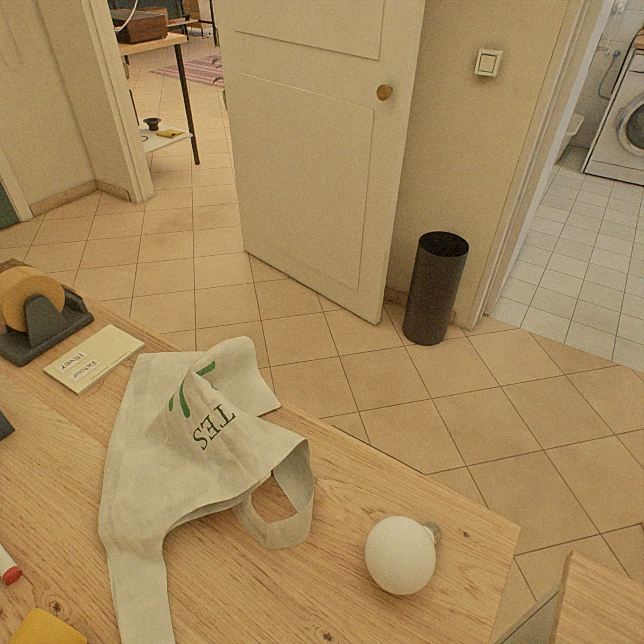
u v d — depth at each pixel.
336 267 2.085
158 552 0.522
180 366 0.749
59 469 0.618
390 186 1.652
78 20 2.336
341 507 0.584
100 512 0.546
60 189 2.921
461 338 2.063
